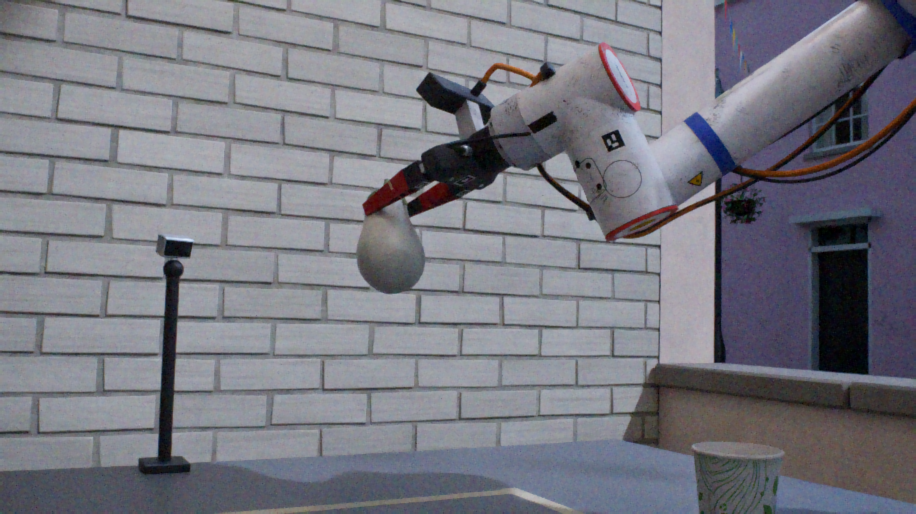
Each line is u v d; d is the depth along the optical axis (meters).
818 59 0.861
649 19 2.271
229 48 1.726
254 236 1.731
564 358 2.083
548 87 0.836
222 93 1.713
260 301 1.729
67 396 1.550
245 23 1.746
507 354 2.002
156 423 1.623
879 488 1.620
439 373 1.915
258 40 1.759
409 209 1.001
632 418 2.168
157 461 1.098
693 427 2.091
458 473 1.150
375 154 1.868
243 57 1.739
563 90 0.825
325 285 1.801
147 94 1.647
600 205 0.817
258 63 1.753
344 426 1.804
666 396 2.187
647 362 2.202
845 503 1.007
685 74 2.319
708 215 2.331
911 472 1.562
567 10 2.146
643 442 2.188
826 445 1.737
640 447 1.428
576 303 2.109
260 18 1.761
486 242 1.992
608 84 0.804
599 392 2.122
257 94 1.749
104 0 1.613
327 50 1.831
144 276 1.623
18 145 1.529
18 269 1.517
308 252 1.787
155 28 1.657
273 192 1.752
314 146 1.802
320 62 1.819
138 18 1.646
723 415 2.004
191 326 1.660
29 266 1.526
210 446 1.665
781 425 1.846
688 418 2.109
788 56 0.879
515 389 2.012
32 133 1.541
